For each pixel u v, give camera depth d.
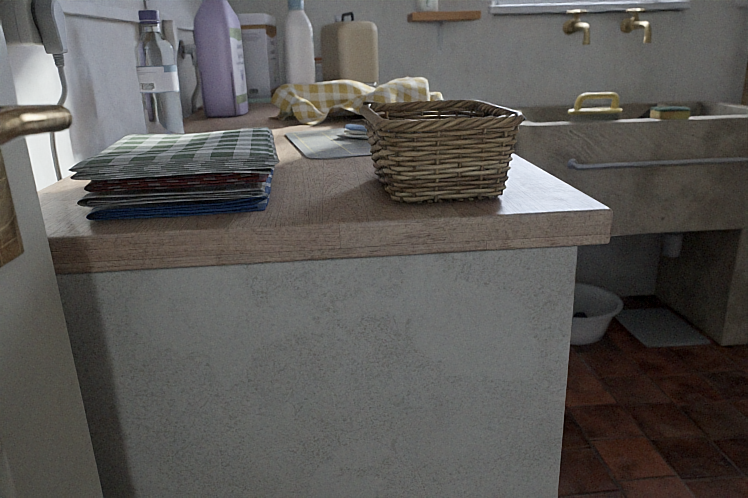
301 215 0.566
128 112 1.131
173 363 0.571
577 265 2.522
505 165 0.583
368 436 0.616
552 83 2.274
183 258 0.535
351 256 0.549
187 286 0.548
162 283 0.545
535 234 0.557
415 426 0.617
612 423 1.733
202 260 0.537
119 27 1.107
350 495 0.637
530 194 0.618
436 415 0.615
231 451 0.607
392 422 0.613
